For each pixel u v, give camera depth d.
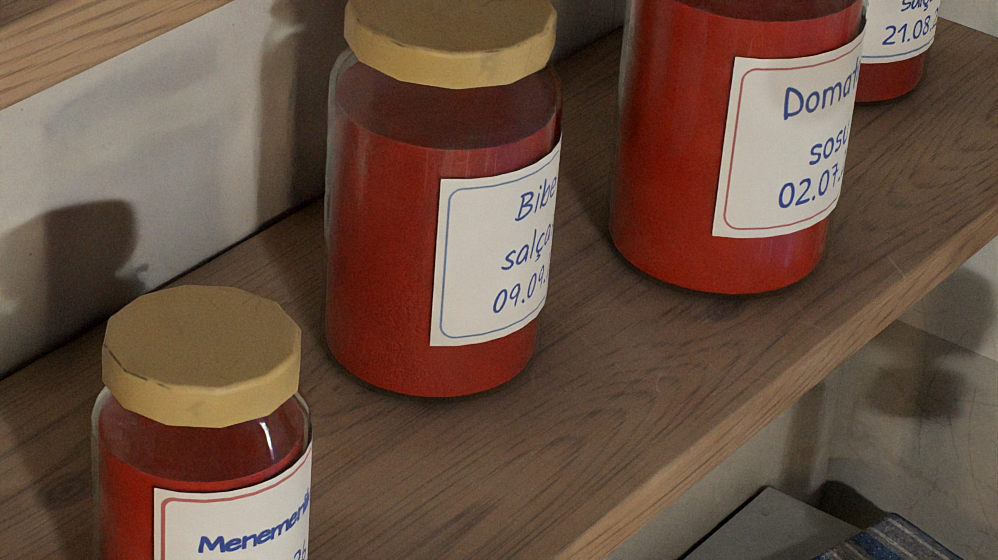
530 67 1.017
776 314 1.158
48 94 1.039
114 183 1.095
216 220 1.164
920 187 1.265
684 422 1.081
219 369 0.875
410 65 1.002
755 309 1.160
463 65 0.999
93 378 1.077
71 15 0.652
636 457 1.057
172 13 0.684
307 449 0.906
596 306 1.152
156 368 0.873
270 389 0.876
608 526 1.024
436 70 1.001
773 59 1.096
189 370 0.873
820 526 1.766
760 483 1.803
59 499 1.006
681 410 1.088
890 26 1.304
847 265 1.198
